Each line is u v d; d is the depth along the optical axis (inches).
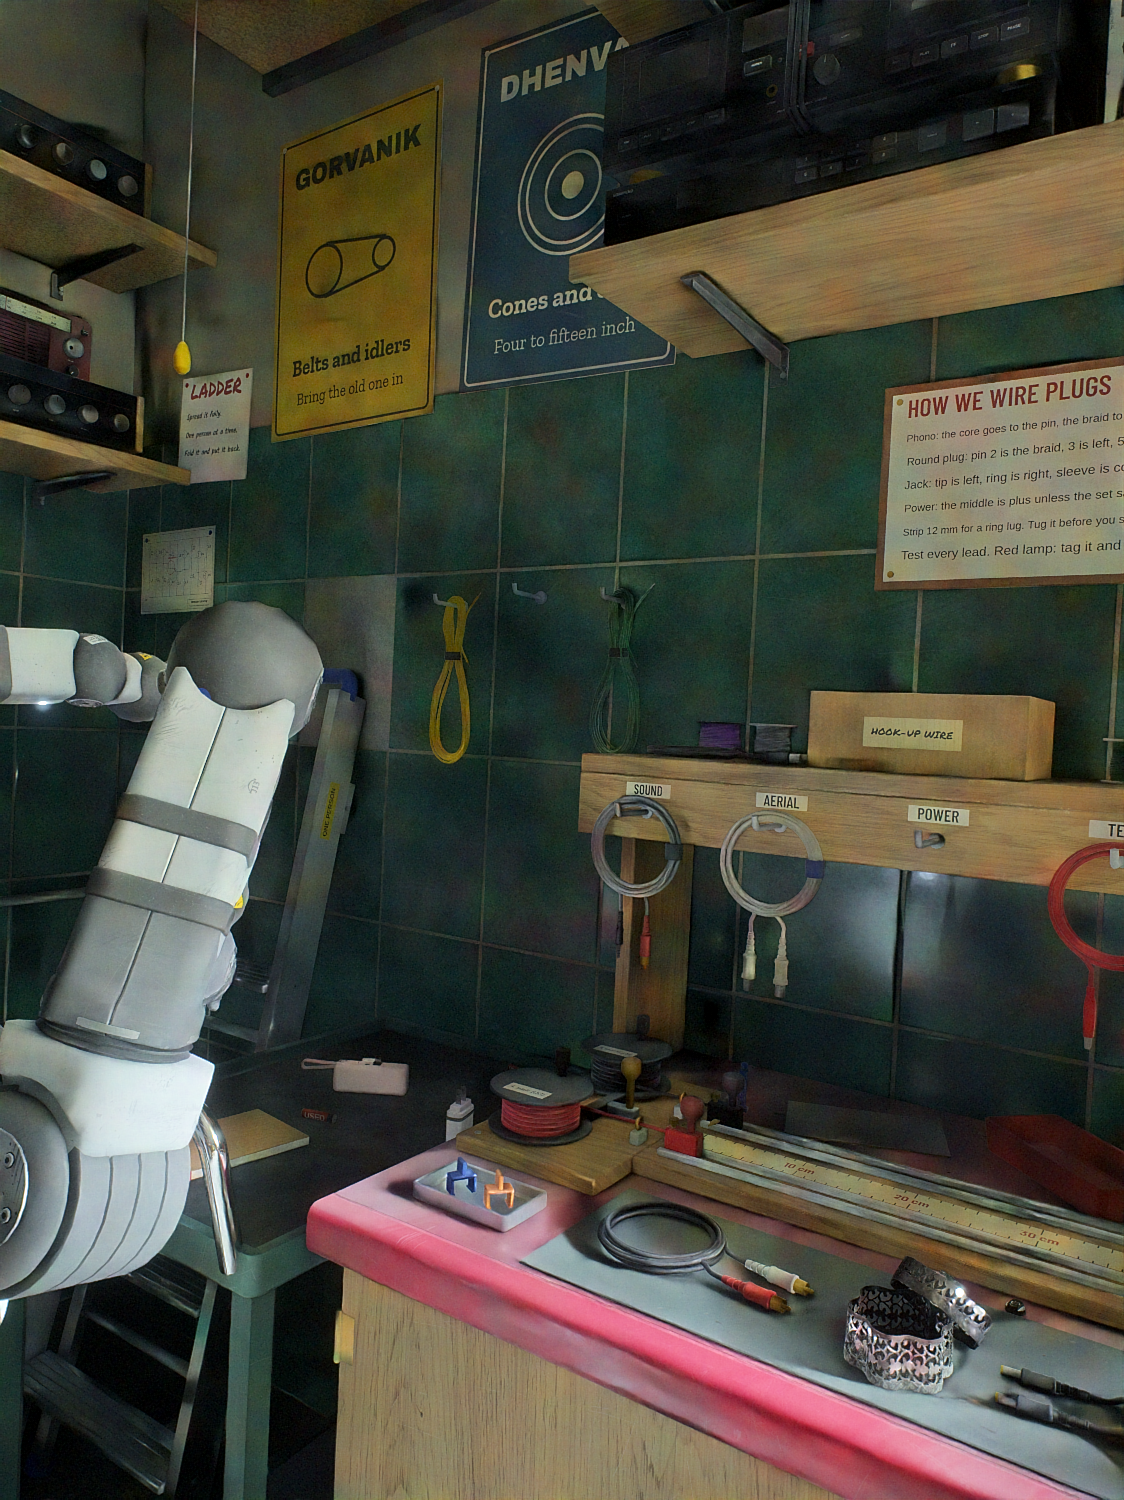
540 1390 30.46
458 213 61.61
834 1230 33.55
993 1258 31.55
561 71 57.47
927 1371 25.69
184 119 76.01
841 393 48.69
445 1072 55.46
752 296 44.89
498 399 59.87
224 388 73.07
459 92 61.65
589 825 44.52
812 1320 28.69
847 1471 24.11
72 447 64.43
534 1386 30.58
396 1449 33.55
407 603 63.58
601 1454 29.29
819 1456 24.48
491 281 60.04
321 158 67.89
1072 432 42.98
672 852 41.05
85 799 77.80
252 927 71.15
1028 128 34.44
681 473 53.29
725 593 51.88
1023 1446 23.95
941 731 37.83
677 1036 52.10
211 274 74.16
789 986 49.85
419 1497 32.99
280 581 70.01
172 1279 59.81
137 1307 78.38
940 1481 23.07
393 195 64.34
